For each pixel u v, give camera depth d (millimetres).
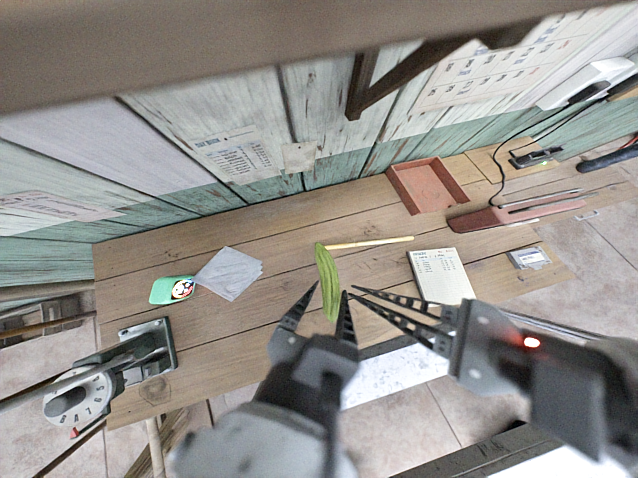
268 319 406
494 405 948
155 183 310
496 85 299
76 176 250
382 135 355
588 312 1090
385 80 172
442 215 486
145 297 421
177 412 925
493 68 261
